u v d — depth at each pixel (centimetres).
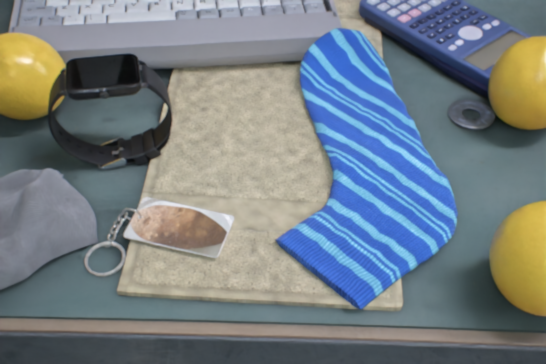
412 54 65.1
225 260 47.8
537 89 52.9
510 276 42.5
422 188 52.2
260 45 60.3
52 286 46.6
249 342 44.4
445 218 50.5
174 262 47.6
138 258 47.7
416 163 54.0
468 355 44.9
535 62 52.8
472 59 62.1
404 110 58.2
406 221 49.7
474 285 47.5
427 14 66.3
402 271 47.0
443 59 62.8
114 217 50.8
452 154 56.1
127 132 56.9
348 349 44.7
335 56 60.2
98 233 49.7
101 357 45.7
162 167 53.7
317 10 63.1
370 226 49.2
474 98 61.0
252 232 49.5
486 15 66.7
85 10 62.3
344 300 45.8
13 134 56.4
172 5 63.4
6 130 56.7
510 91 53.9
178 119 57.5
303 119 57.9
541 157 56.1
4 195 48.1
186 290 46.1
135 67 49.8
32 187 46.7
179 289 46.1
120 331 44.6
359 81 60.1
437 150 56.4
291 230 48.9
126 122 57.8
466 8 67.2
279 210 51.0
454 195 53.1
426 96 61.0
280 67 62.6
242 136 56.3
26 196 46.1
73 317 45.0
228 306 45.8
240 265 47.5
